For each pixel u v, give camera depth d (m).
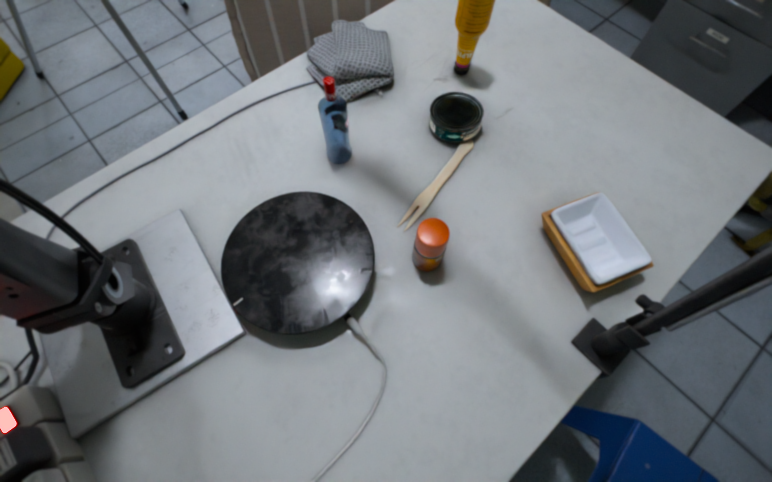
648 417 1.170
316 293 0.515
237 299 0.510
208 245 0.585
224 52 1.794
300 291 0.516
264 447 0.474
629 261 0.547
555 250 0.588
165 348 0.506
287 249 0.541
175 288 0.546
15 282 0.334
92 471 0.461
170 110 1.647
